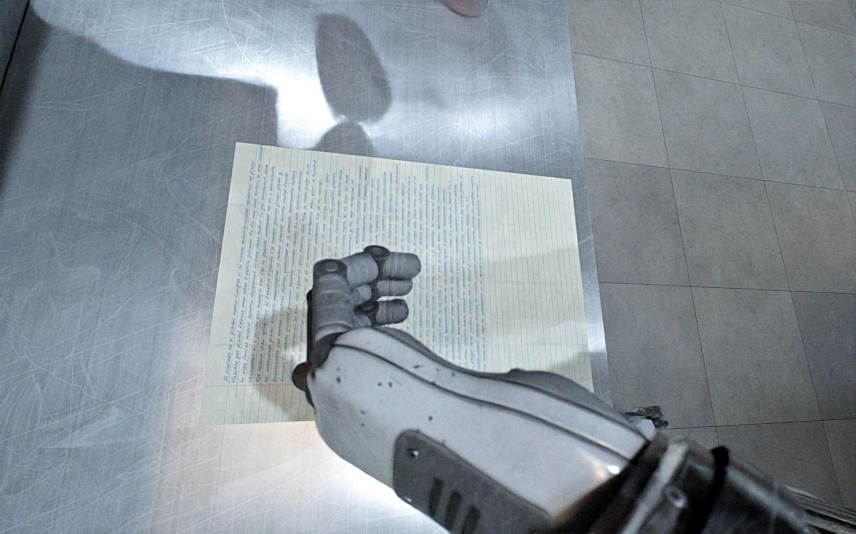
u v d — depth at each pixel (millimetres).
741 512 59
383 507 342
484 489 77
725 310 1614
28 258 326
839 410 1623
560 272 441
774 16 2217
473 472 78
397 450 87
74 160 353
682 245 1646
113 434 310
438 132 450
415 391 87
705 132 1850
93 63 378
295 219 386
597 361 425
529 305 422
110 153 362
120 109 374
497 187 450
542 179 467
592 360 424
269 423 337
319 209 394
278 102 413
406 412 86
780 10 2246
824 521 482
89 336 322
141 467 309
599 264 1525
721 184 1789
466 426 81
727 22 2102
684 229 1671
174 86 391
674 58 1929
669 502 63
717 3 2123
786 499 64
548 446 75
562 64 522
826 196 1938
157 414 320
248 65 416
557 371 410
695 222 1695
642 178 1687
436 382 88
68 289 327
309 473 335
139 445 312
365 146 424
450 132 454
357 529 333
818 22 2307
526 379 87
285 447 336
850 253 1876
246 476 324
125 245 345
